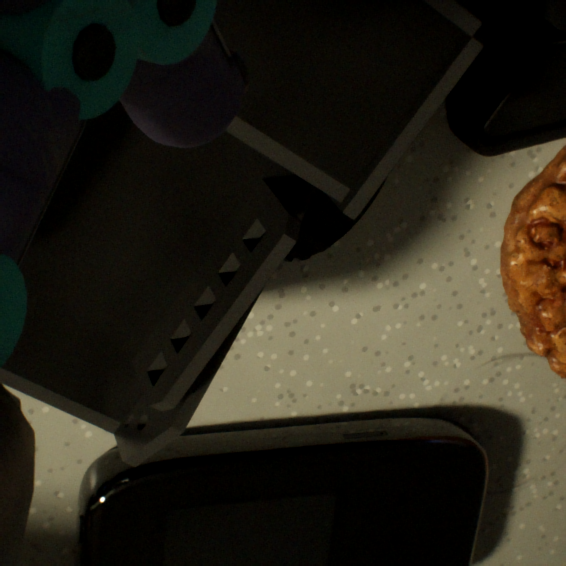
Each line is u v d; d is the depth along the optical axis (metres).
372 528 0.341
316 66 0.218
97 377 0.253
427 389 0.347
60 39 0.120
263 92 0.217
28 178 0.122
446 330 0.340
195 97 0.155
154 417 0.250
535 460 0.370
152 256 0.245
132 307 0.249
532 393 0.359
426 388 0.346
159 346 0.247
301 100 0.220
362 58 0.219
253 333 0.322
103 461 0.318
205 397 0.327
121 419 0.259
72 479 0.326
